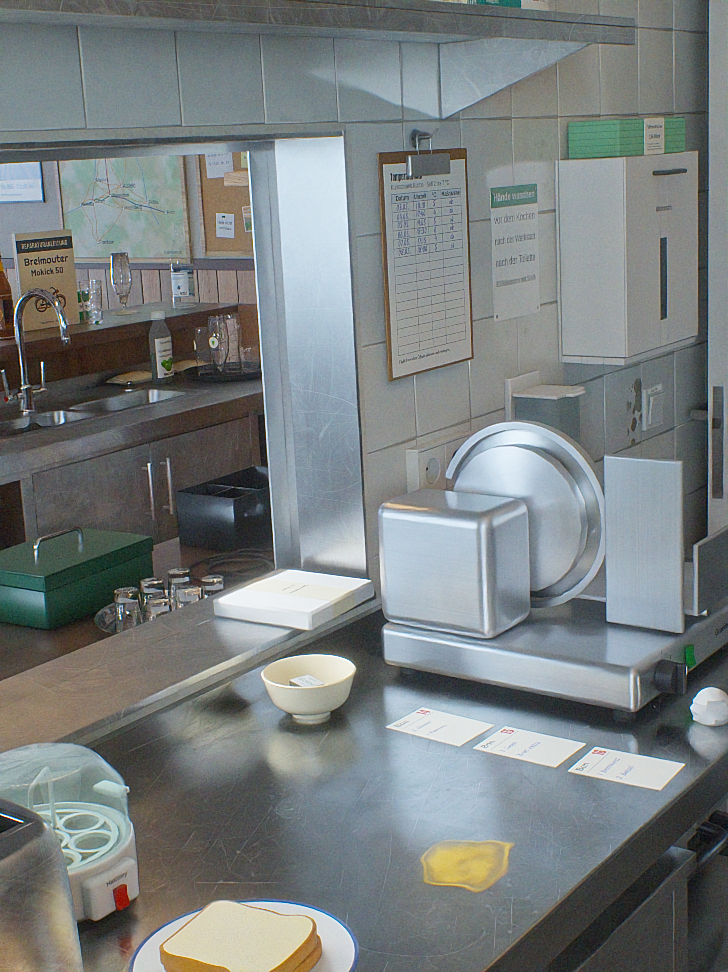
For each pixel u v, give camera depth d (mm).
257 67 1809
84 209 6638
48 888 1122
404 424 2145
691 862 1608
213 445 4284
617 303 2416
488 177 2270
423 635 1924
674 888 1576
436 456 2184
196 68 1722
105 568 2325
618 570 1880
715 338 2756
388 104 2039
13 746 1610
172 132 1700
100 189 6551
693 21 2821
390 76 2037
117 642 1940
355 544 2101
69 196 6677
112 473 3962
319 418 2090
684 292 2588
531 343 2427
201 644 1914
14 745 1612
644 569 1858
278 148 2031
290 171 2027
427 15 1605
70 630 2231
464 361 2263
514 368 2389
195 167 6211
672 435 2921
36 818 1157
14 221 6948
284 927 1271
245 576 2444
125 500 4011
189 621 2012
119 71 1624
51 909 1125
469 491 1968
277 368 2175
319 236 2021
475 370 2291
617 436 2720
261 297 2130
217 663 1839
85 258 6693
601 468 2679
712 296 2741
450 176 2146
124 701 1726
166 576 2493
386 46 2023
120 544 2373
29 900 1103
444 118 2144
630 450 2771
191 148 1961
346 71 1955
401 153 2042
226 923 1281
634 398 2764
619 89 2598
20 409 4204
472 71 2099
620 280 2404
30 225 6889
